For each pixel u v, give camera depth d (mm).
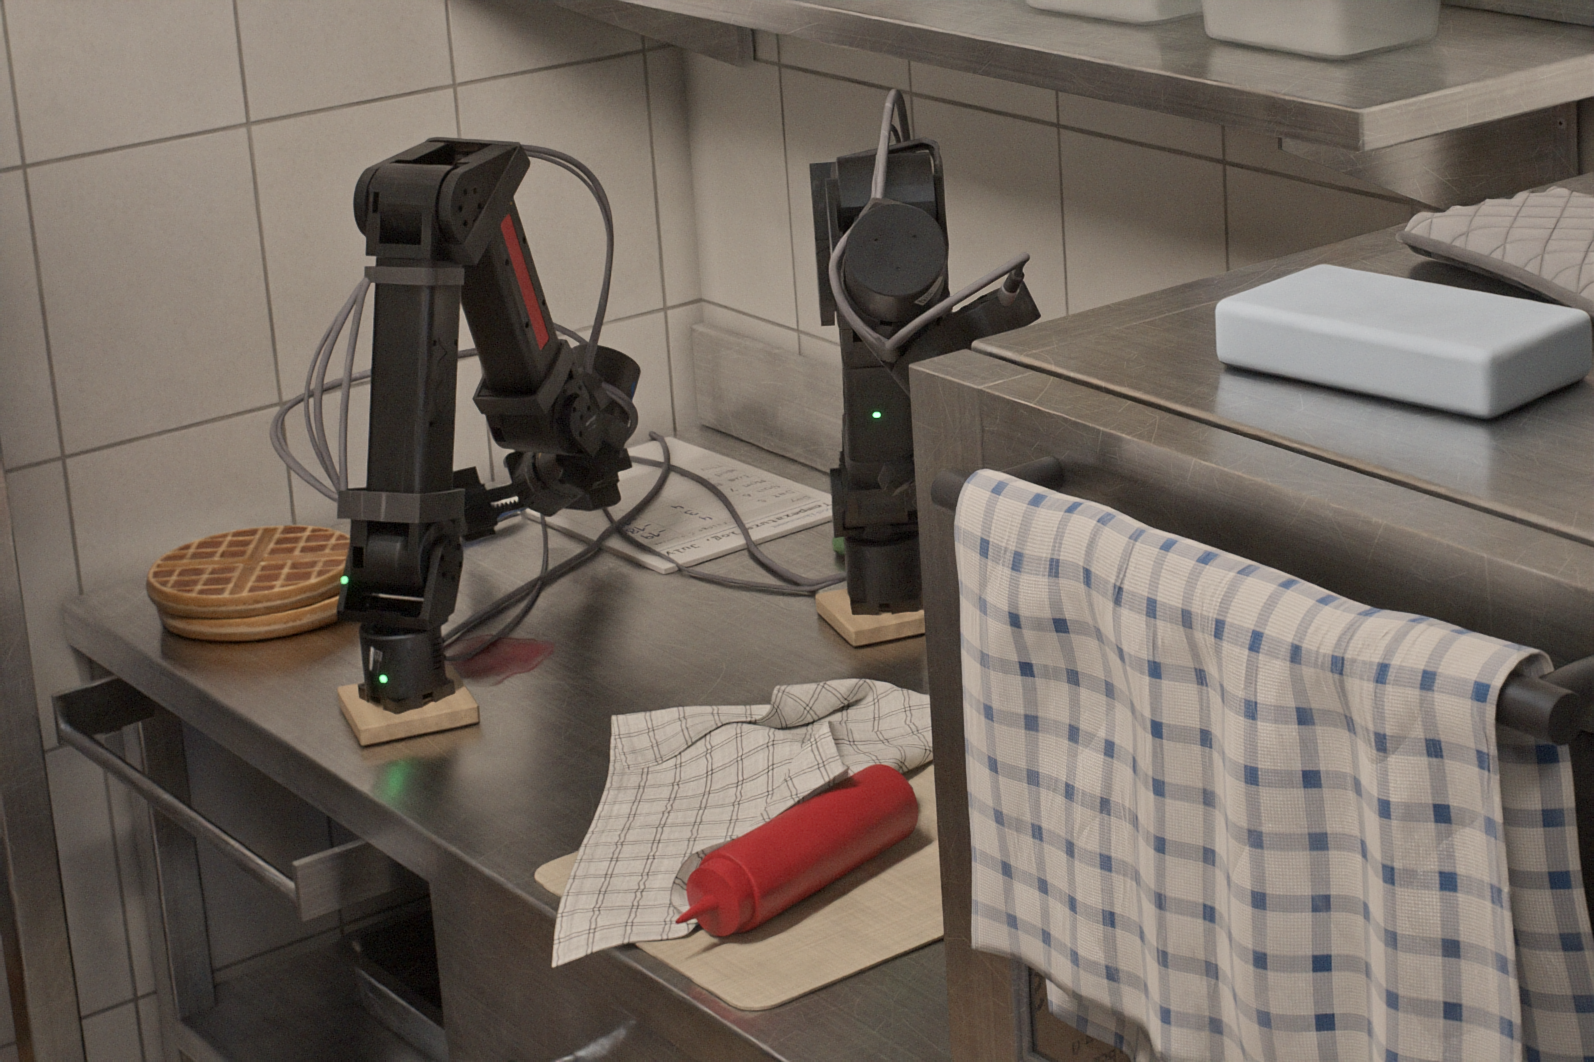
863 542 2520
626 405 2637
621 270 3002
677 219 3032
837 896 2077
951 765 1686
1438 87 1930
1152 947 1445
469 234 2385
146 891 2763
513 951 2155
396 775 2308
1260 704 1347
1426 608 1370
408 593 2384
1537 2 2119
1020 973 1681
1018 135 2619
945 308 1904
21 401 2650
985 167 2664
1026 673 1497
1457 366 1494
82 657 2724
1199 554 1395
